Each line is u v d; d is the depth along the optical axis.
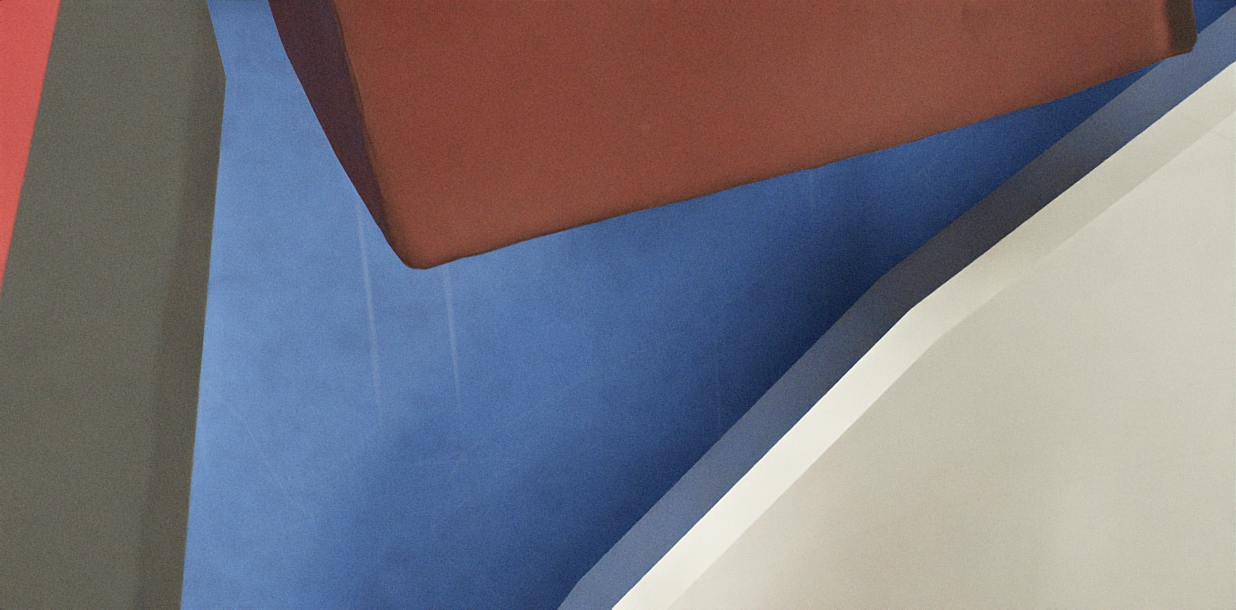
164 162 0.065
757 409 0.188
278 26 0.184
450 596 0.217
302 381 0.206
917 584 0.189
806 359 0.188
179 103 0.068
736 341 0.214
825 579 0.187
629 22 0.145
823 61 0.149
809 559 0.186
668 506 0.189
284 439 0.207
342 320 0.205
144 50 0.069
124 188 0.063
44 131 0.062
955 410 0.184
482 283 0.206
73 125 0.063
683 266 0.210
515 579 0.218
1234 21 0.185
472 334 0.208
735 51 0.147
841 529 0.186
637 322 0.211
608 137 0.148
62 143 0.062
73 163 0.062
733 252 0.211
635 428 0.215
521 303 0.208
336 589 0.214
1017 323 0.183
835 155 0.152
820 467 0.183
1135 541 0.193
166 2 0.071
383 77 0.143
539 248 0.206
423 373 0.208
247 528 0.210
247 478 0.208
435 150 0.146
